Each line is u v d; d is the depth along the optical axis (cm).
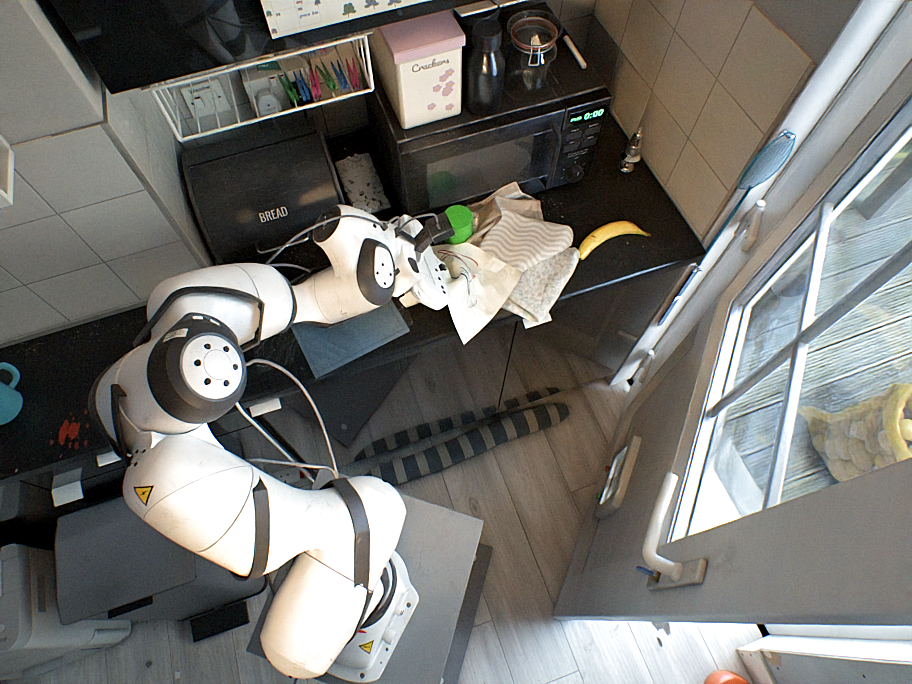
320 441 157.0
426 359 132.8
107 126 88.5
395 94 109.1
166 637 175.8
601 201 136.1
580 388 209.1
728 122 109.5
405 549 107.3
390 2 89.7
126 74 86.5
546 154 125.3
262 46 89.9
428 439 202.4
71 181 94.9
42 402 117.2
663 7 117.2
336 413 143.2
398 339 120.9
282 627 68.3
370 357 119.2
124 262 115.0
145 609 141.4
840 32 82.8
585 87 117.7
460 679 167.6
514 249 127.3
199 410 58.2
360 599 71.5
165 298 66.9
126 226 107.1
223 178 123.5
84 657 173.9
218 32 85.7
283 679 169.3
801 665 139.8
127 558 129.5
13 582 134.1
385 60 107.8
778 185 115.0
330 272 96.6
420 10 93.5
